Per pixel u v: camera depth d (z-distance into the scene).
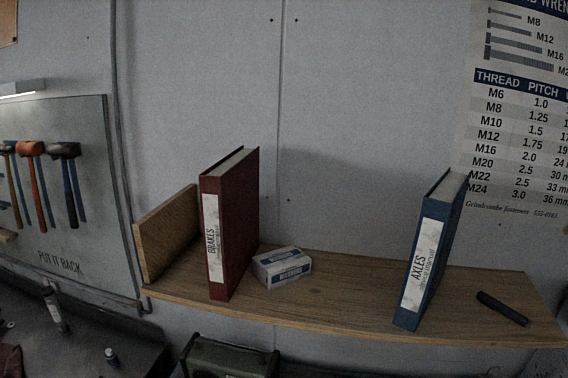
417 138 0.732
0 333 1.020
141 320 1.201
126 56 0.790
